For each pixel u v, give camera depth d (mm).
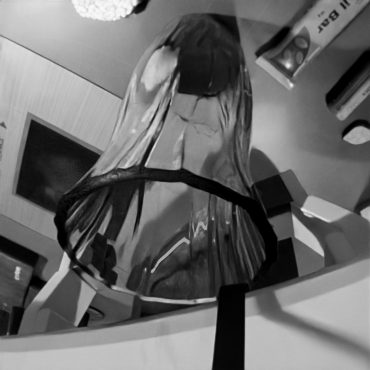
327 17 179
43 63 248
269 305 54
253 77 238
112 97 268
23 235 464
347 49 206
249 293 59
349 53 208
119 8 198
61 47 236
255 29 209
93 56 241
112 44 232
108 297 590
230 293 59
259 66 231
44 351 64
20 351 66
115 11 199
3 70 255
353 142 259
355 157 278
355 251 61
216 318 56
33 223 433
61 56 242
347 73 220
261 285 238
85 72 252
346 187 308
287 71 216
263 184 94
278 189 89
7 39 232
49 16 216
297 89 239
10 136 315
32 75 258
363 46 201
